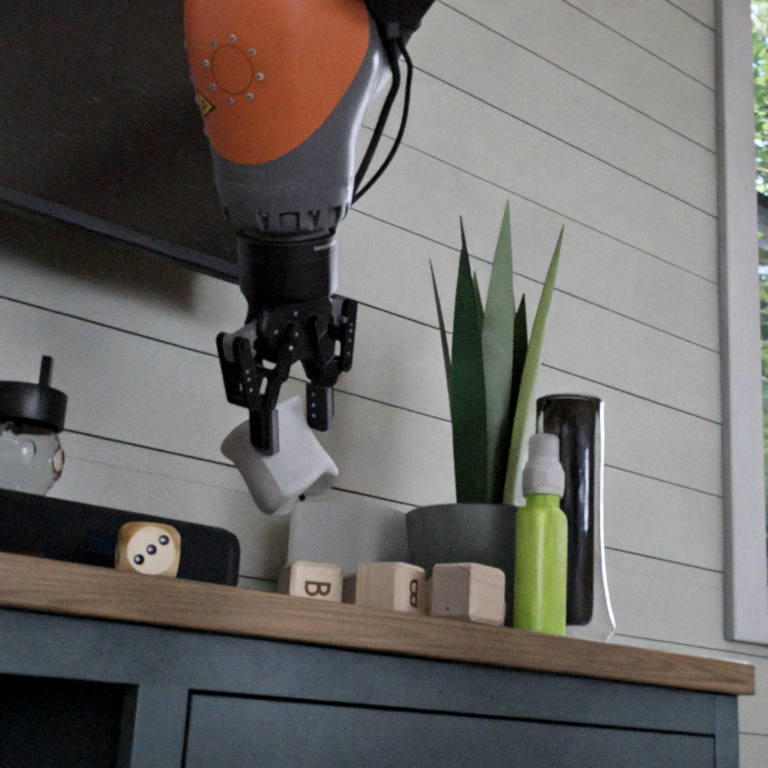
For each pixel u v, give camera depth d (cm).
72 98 126.1
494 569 102.6
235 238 136.2
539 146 192.4
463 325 136.3
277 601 87.9
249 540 145.7
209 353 146.5
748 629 202.1
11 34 122.9
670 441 200.8
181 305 145.2
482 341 137.6
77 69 127.0
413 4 93.8
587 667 107.2
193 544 100.5
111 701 86.2
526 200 188.2
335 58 87.8
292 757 88.8
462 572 100.8
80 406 134.6
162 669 83.4
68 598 77.8
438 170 177.0
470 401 135.3
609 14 210.4
